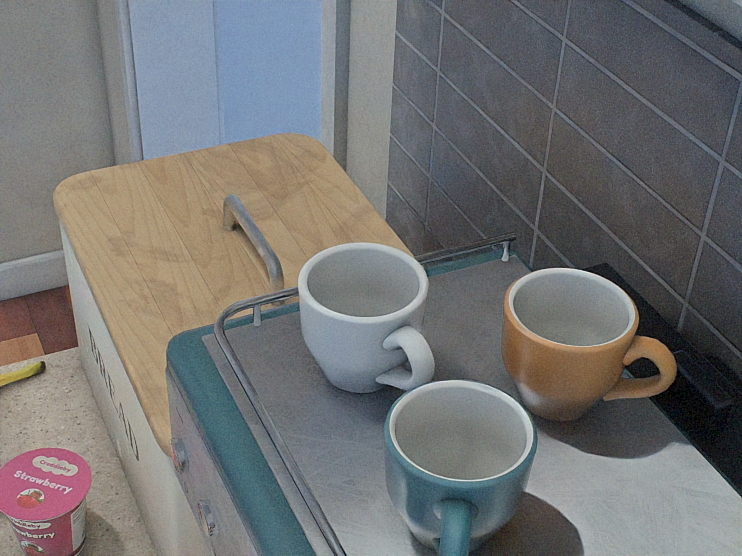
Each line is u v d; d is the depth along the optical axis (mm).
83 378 1024
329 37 1141
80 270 885
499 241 640
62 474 844
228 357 555
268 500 507
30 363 1037
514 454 484
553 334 571
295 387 563
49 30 2235
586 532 497
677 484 521
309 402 555
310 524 495
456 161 963
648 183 725
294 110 2586
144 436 782
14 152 2351
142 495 861
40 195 2433
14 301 2524
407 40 995
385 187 1136
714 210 673
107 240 878
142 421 775
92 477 932
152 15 2015
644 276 753
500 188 904
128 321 803
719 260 679
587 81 761
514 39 833
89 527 891
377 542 489
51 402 999
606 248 786
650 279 748
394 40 1038
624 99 728
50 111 2333
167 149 2183
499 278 639
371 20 1074
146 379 757
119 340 787
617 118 739
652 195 724
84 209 910
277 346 587
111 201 920
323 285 566
